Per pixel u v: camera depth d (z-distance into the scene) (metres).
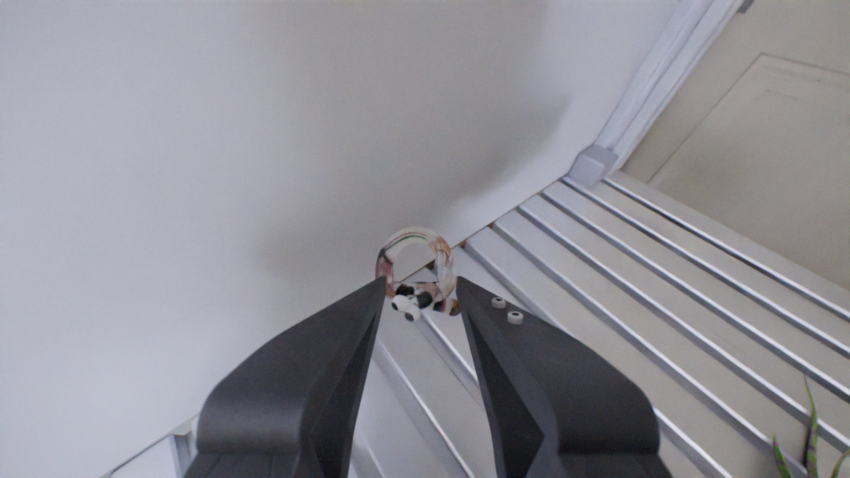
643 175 0.875
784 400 0.171
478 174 0.180
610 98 0.238
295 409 0.052
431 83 0.110
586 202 0.271
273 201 0.100
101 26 0.053
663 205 0.271
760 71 0.609
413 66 0.100
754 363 0.181
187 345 0.118
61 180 0.063
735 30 0.609
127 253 0.081
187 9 0.059
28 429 0.098
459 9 0.097
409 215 0.161
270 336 0.152
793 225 0.682
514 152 0.192
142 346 0.105
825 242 0.657
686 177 0.793
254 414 0.052
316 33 0.075
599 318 0.210
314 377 0.059
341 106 0.093
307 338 0.073
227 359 0.141
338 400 0.088
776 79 0.599
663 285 0.216
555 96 0.178
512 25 0.117
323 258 0.137
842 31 0.520
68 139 0.060
